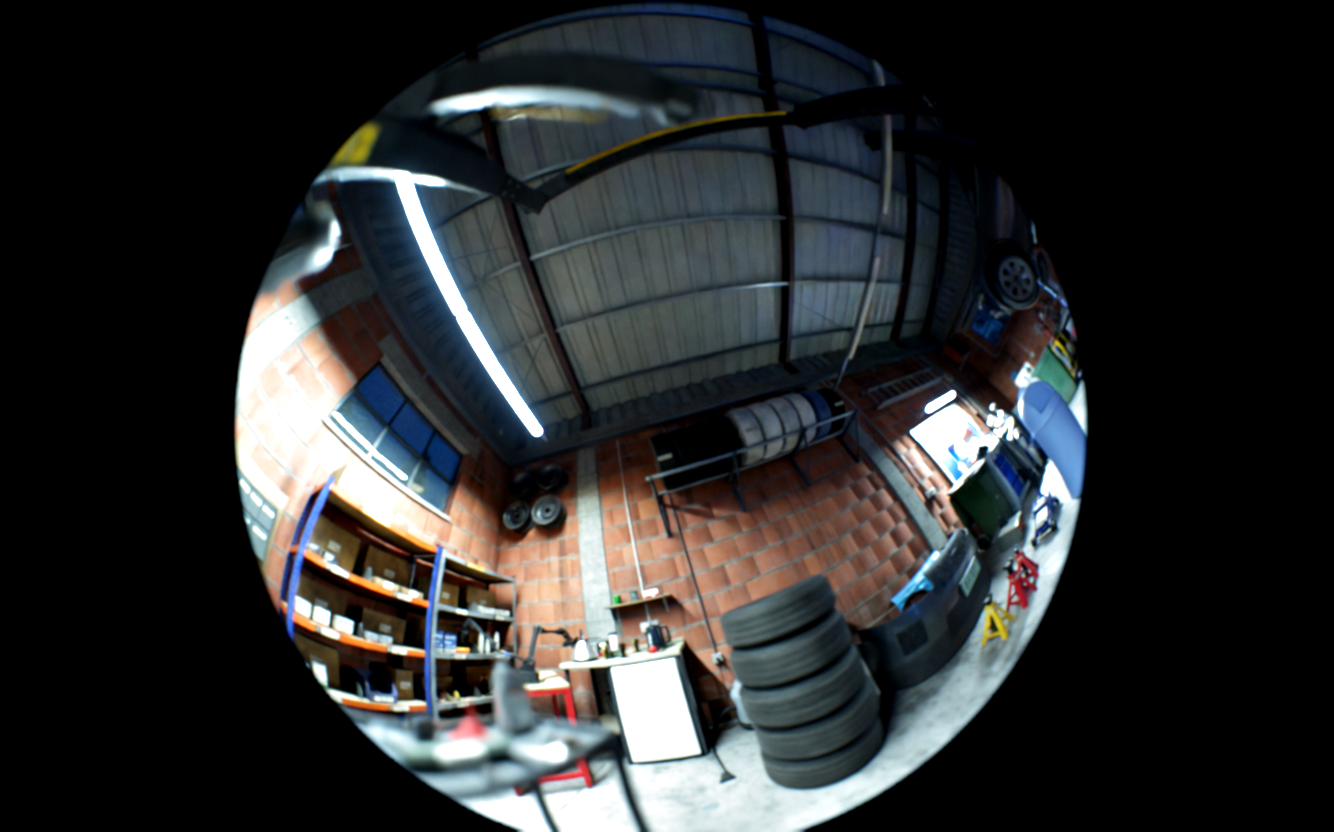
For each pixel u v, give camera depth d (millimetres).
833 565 1890
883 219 2673
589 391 4070
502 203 1863
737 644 856
